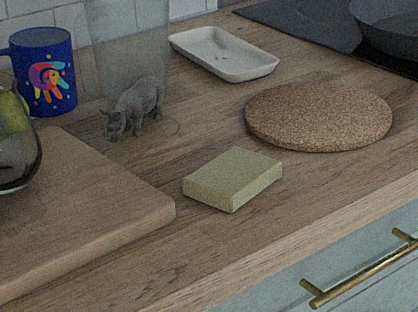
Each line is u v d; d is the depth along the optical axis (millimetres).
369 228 940
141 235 765
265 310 869
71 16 1215
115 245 745
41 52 970
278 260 768
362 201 822
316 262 897
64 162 863
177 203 821
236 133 960
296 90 1039
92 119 1008
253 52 1162
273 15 1341
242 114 1008
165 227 782
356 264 953
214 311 812
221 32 1231
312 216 791
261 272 758
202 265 724
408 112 998
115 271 720
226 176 825
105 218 760
